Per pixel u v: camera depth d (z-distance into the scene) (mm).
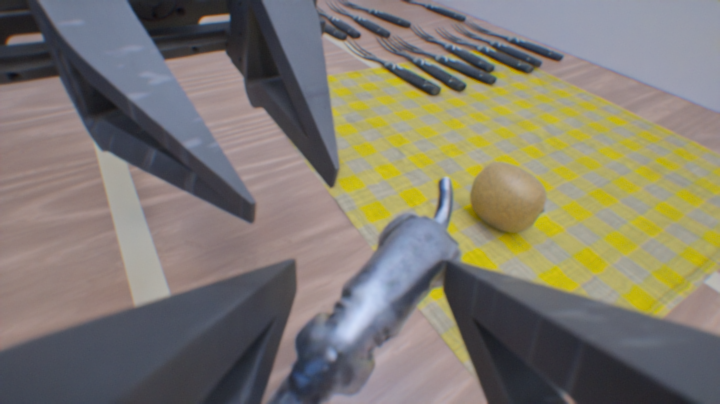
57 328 192
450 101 416
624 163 345
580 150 358
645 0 468
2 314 196
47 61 125
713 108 448
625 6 488
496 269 241
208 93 393
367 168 312
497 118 395
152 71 98
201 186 106
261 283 70
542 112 411
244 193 99
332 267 234
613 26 507
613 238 270
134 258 228
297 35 124
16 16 127
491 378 71
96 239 237
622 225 281
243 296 62
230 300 60
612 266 249
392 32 586
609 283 238
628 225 281
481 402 179
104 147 121
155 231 246
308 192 286
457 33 605
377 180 301
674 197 312
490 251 252
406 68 479
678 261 257
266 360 75
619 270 247
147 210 259
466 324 83
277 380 180
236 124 351
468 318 82
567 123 396
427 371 189
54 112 345
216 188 102
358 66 475
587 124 398
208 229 250
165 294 211
